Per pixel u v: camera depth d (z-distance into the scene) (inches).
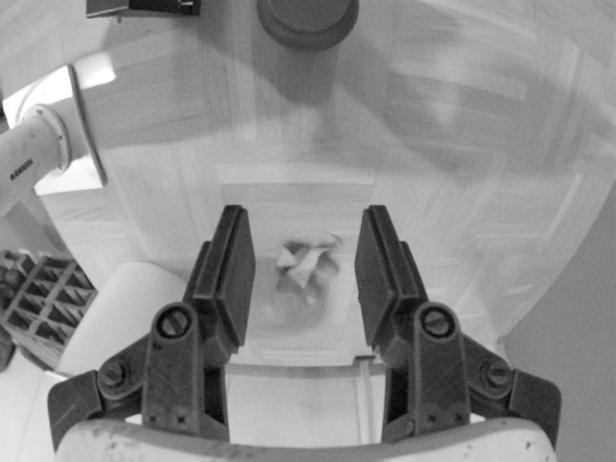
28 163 8.35
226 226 3.06
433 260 17.27
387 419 2.19
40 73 8.24
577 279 16.61
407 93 10.38
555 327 18.76
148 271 17.06
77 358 10.47
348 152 12.41
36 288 55.82
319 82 10.28
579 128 9.91
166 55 9.13
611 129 9.21
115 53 8.65
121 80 9.57
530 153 11.61
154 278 16.89
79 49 8.06
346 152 12.41
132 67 9.25
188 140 11.91
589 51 6.62
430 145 11.96
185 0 6.64
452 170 12.79
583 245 16.10
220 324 2.48
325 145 12.20
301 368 91.03
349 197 14.08
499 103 10.08
